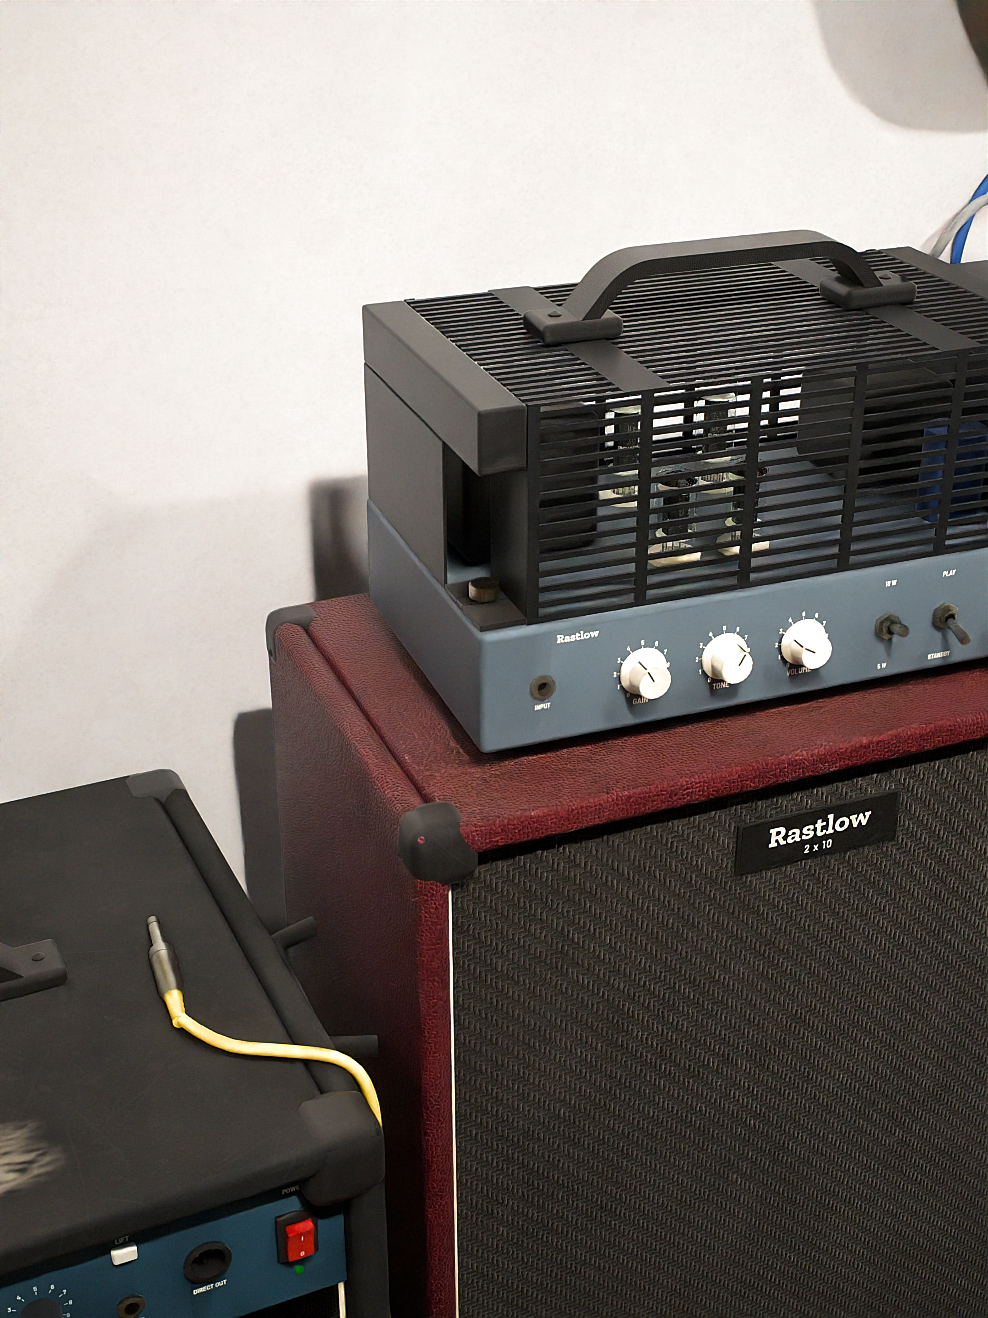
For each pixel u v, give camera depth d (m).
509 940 0.899
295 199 1.085
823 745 0.909
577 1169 0.990
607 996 0.942
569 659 0.867
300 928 1.064
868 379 0.998
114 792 1.069
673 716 0.906
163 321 1.086
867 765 0.940
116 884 0.983
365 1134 0.810
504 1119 0.952
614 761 0.894
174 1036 0.868
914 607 0.930
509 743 0.877
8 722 1.160
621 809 0.871
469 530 0.905
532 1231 0.999
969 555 0.929
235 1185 0.787
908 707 0.942
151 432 1.113
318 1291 0.865
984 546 0.934
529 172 1.138
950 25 1.213
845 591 0.909
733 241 0.910
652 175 1.173
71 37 0.995
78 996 0.896
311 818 1.030
